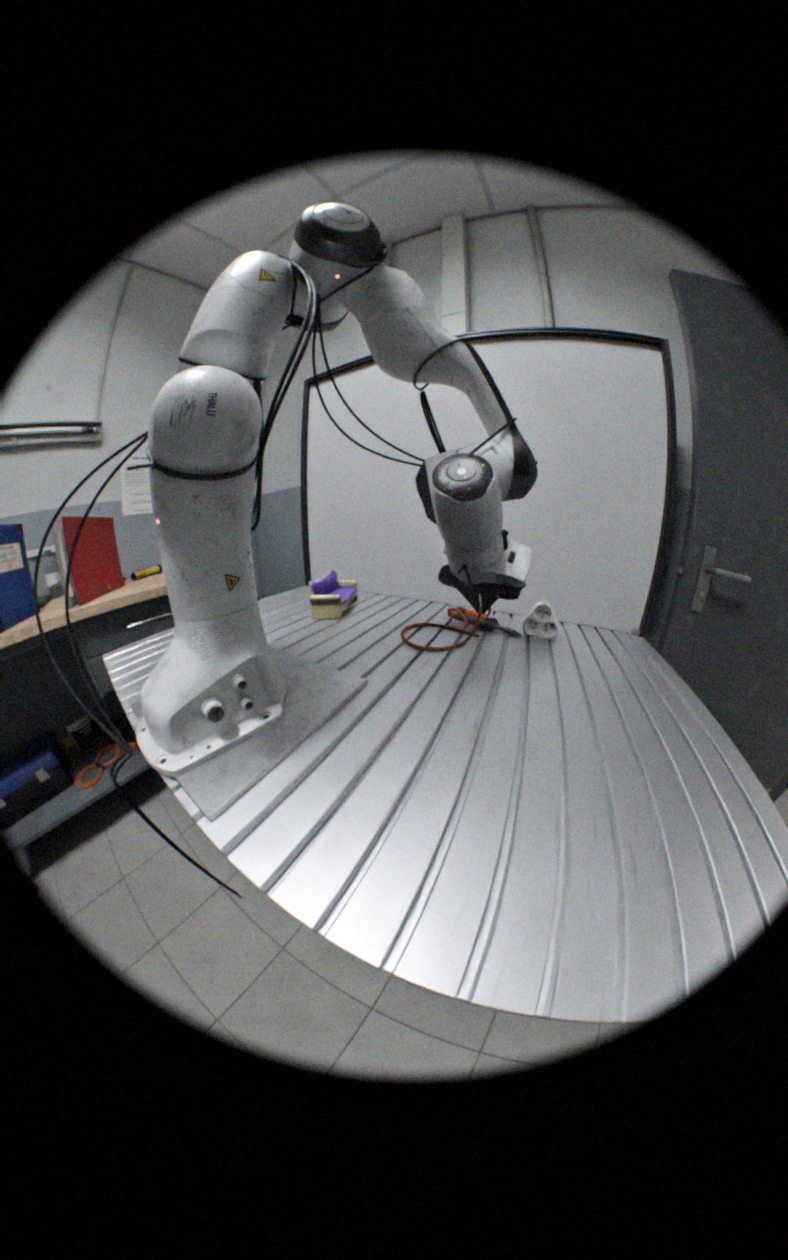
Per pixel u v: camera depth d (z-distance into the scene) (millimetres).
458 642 549
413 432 686
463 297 581
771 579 371
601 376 430
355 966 339
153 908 303
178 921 307
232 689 249
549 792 208
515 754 260
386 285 187
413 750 269
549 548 646
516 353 492
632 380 398
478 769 243
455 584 464
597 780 211
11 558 243
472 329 669
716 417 335
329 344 915
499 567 354
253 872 125
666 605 701
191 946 255
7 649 224
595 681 394
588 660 468
